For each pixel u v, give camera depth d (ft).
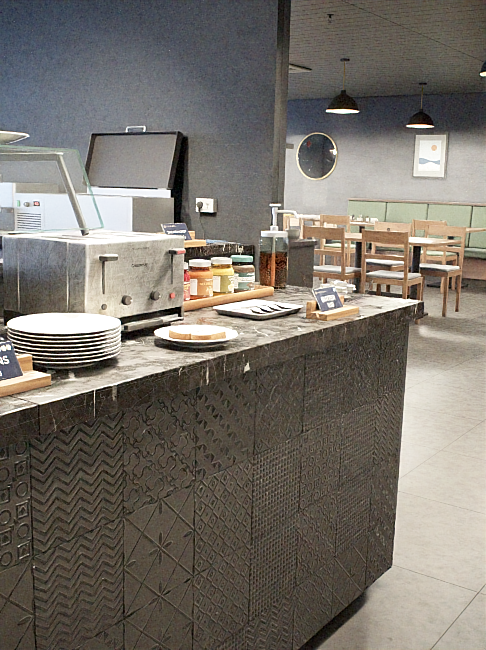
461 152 34.072
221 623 5.443
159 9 14.216
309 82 32.002
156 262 5.483
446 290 24.557
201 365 4.721
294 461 5.993
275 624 6.080
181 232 7.813
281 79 13.100
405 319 7.136
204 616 5.259
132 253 5.262
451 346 20.096
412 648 6.833
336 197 37.993
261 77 13.117
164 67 14.319
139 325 5.312
